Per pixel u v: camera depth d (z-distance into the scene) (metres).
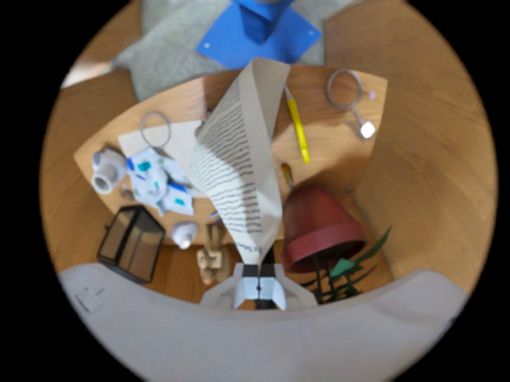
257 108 0.106
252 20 0.245
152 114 0.166
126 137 0.177
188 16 0.308
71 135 0.166
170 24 0.309
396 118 0.279
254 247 0.107
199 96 0.167
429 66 0.105
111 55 0.245
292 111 0.189
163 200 0.287
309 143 0.237
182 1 0.224
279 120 0.207
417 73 0.149
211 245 0.326
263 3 0.147
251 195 0.111
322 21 0.390
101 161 0.150
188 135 0.204
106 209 0.370
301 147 0.232
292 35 0.455
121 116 0.149
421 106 0.181
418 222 0.243
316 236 0.194
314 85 0.171
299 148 0.243
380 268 0.345
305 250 0.193
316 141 0.235
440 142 0.157
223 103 0.129
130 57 0.349
